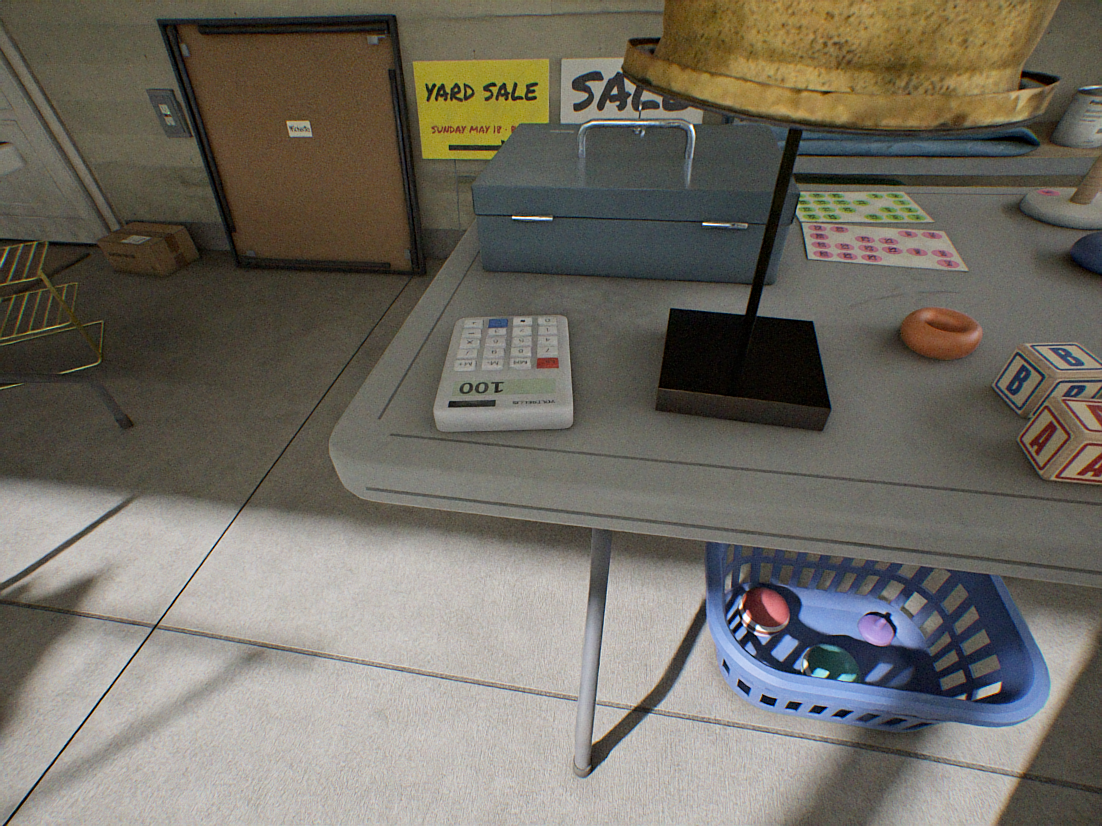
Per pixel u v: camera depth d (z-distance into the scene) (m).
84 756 0.943
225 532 1.299
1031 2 0.236
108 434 1.568
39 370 1.824
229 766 0.921
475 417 0.395
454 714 0.969
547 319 0.488
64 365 1.841
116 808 0.885
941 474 0.358
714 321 0.461
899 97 0.240
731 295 0.538
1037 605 1.077
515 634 1.076
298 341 1.890
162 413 1.629
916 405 0.409
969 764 0.883
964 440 0.380
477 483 0.376
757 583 1.095
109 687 1.030
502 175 0.548
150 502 1.368
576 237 0.548
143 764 0.929
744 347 0.418
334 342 1.875
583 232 0.544
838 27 0.237
